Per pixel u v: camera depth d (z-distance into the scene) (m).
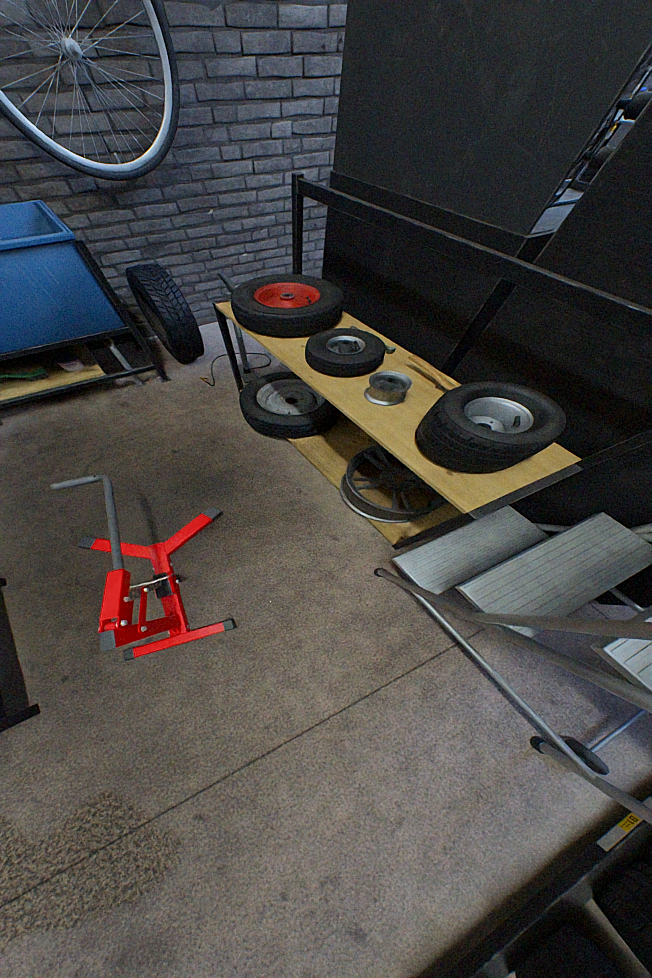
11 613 1.123
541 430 0.615
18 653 1.053
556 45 0.497
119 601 0.767
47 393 1.584
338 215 1.027
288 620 1.112
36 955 0.717
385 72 0.696
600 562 0.763
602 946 0.726
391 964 0.711
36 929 0.737
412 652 1.057
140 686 1.002
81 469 1.475
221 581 1.187
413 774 0.888
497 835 0.823
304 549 1.259
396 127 0.743
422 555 1.009
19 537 1.285
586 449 0.844
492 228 0.712
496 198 0.674
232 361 1.504
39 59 1.018
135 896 0.765
